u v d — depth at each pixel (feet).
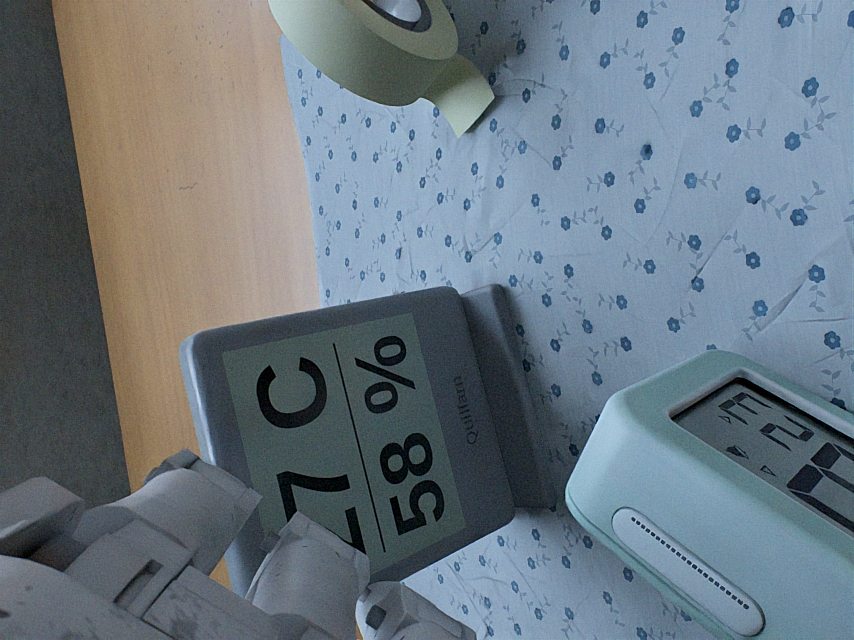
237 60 0.941
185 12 1.029
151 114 1.166
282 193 0.905
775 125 0.456
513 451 0.638
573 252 0.584
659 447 0.324
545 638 0.668
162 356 1.277
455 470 0.605
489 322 0.636
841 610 0.274
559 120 0.577
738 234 0.483
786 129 0.451
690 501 0.314
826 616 0.278
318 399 0.536
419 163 0.705
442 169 0.683
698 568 0.313
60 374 1.887
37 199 1.870
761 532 0.293
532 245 0.615
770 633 0.296
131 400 1.429
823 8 0.427
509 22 0.600
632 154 0.533
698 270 0.507
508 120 0.616
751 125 0.467
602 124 0.548
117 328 1.431
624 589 0.594
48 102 1.907
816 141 0.440
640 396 0.363
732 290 0.491
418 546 0.564
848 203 0.432
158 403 1.322
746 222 0.478
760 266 0.475
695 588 0.315
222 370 0.495
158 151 1.166
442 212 0.689
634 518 0.334
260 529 0.489
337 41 0.538
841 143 0.430
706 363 0.443
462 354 0.638
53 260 1.891
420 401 0.595
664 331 0.533
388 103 0.598
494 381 0.643
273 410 0.511
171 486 0.249
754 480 0.314
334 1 0.518
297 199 0.881
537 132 0.595
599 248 0.565
